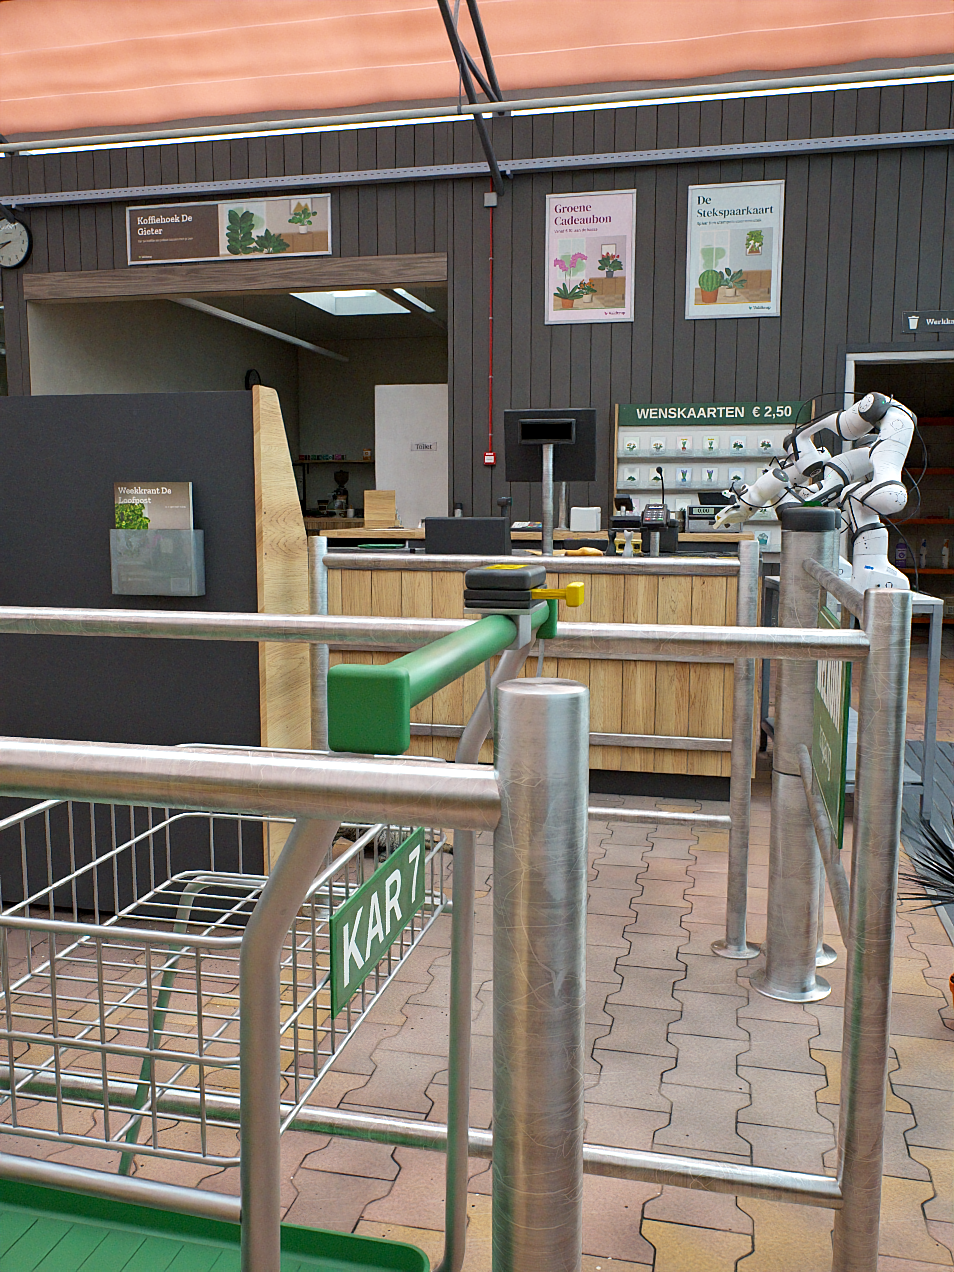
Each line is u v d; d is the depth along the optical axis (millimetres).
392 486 8953
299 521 2791
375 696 607
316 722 2783
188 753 575
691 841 3466
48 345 9105
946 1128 1881
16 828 2850
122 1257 1271
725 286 7459
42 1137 730
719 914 2854
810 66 7146
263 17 7139
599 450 7799
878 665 1104
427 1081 2030
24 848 961
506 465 4063
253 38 7324
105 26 7325
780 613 2323
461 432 8015
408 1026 2242
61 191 8519
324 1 6946
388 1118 1319
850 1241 1185
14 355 8785
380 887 911
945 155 7055
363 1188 1714
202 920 2806
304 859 633
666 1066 2086
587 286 7671
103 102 8067
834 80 6045
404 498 8946
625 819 2635
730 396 7547
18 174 8581
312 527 11928
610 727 3946
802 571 2270
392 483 8950
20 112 8253
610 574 3877
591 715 3956
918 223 7140
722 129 7346
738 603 2511
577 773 521
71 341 9418
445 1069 2073
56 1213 1344
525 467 4049
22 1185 1357
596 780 4031
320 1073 807
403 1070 2069
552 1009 529
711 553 4373
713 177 7396
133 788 574
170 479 2625
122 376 10217
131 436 2635
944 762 4508
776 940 2389
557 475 4029
